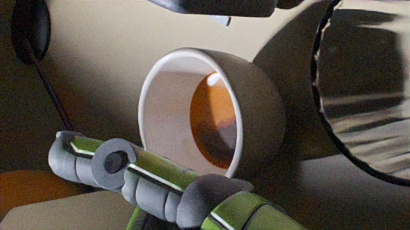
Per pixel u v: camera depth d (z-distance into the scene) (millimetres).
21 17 524
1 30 559
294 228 181
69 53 486
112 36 447
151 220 207
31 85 528
